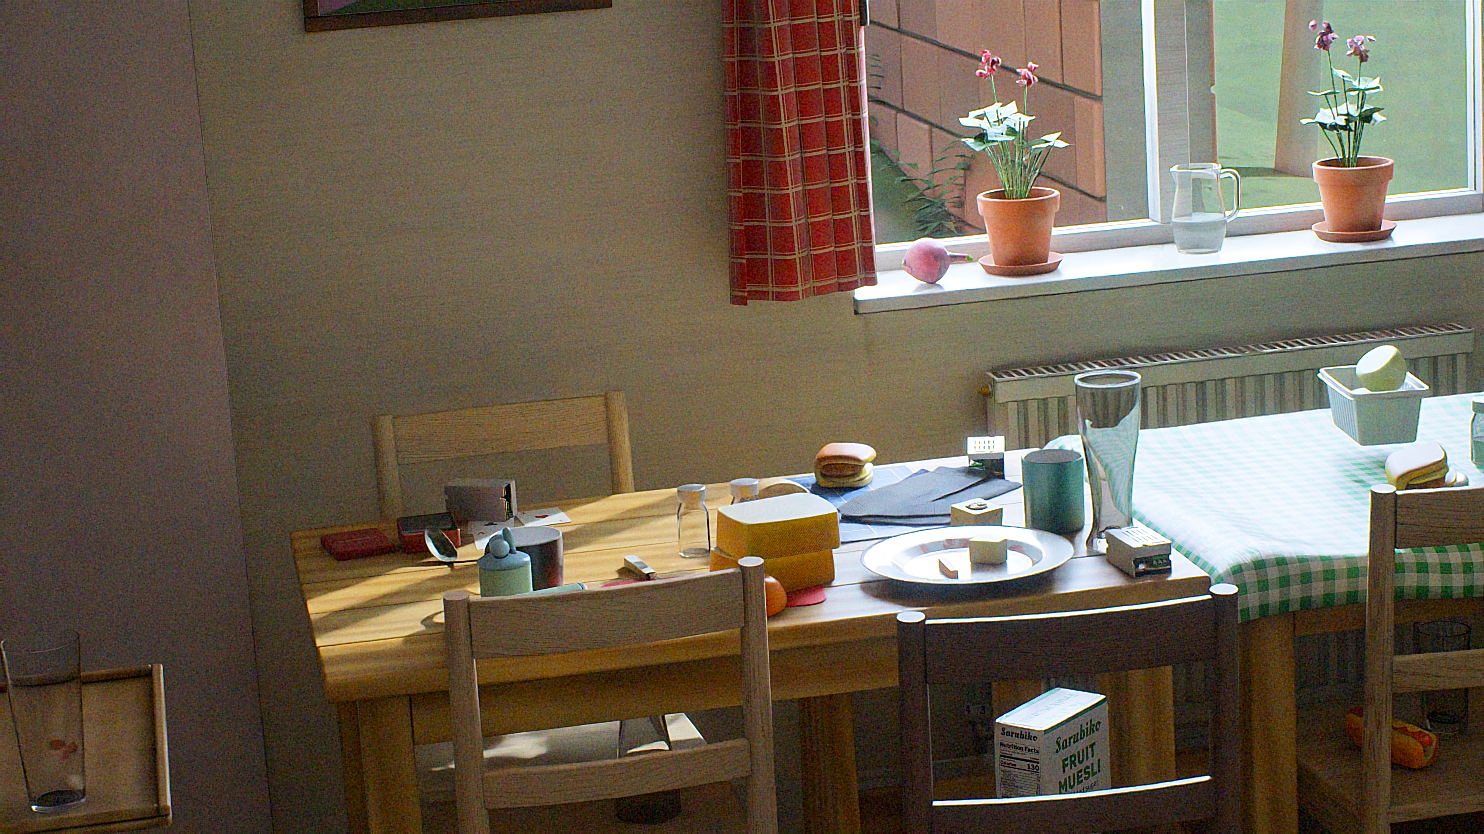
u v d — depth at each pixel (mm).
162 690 3404
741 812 3822
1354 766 3846
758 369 4745
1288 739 3807
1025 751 3428
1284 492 4045
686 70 4623
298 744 4722
